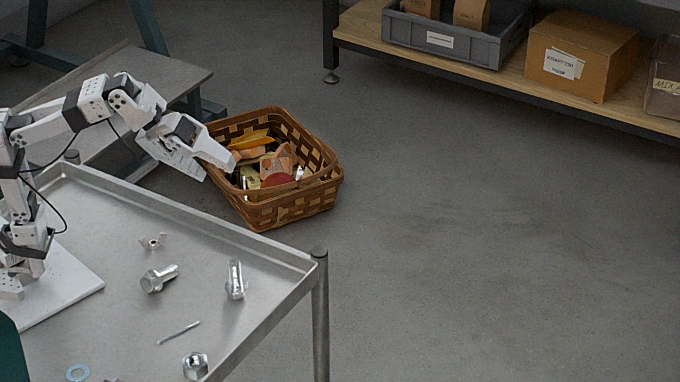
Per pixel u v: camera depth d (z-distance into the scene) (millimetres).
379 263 2808
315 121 3372
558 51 3072
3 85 3558
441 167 3164
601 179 3113
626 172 3141
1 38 3626
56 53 3539
